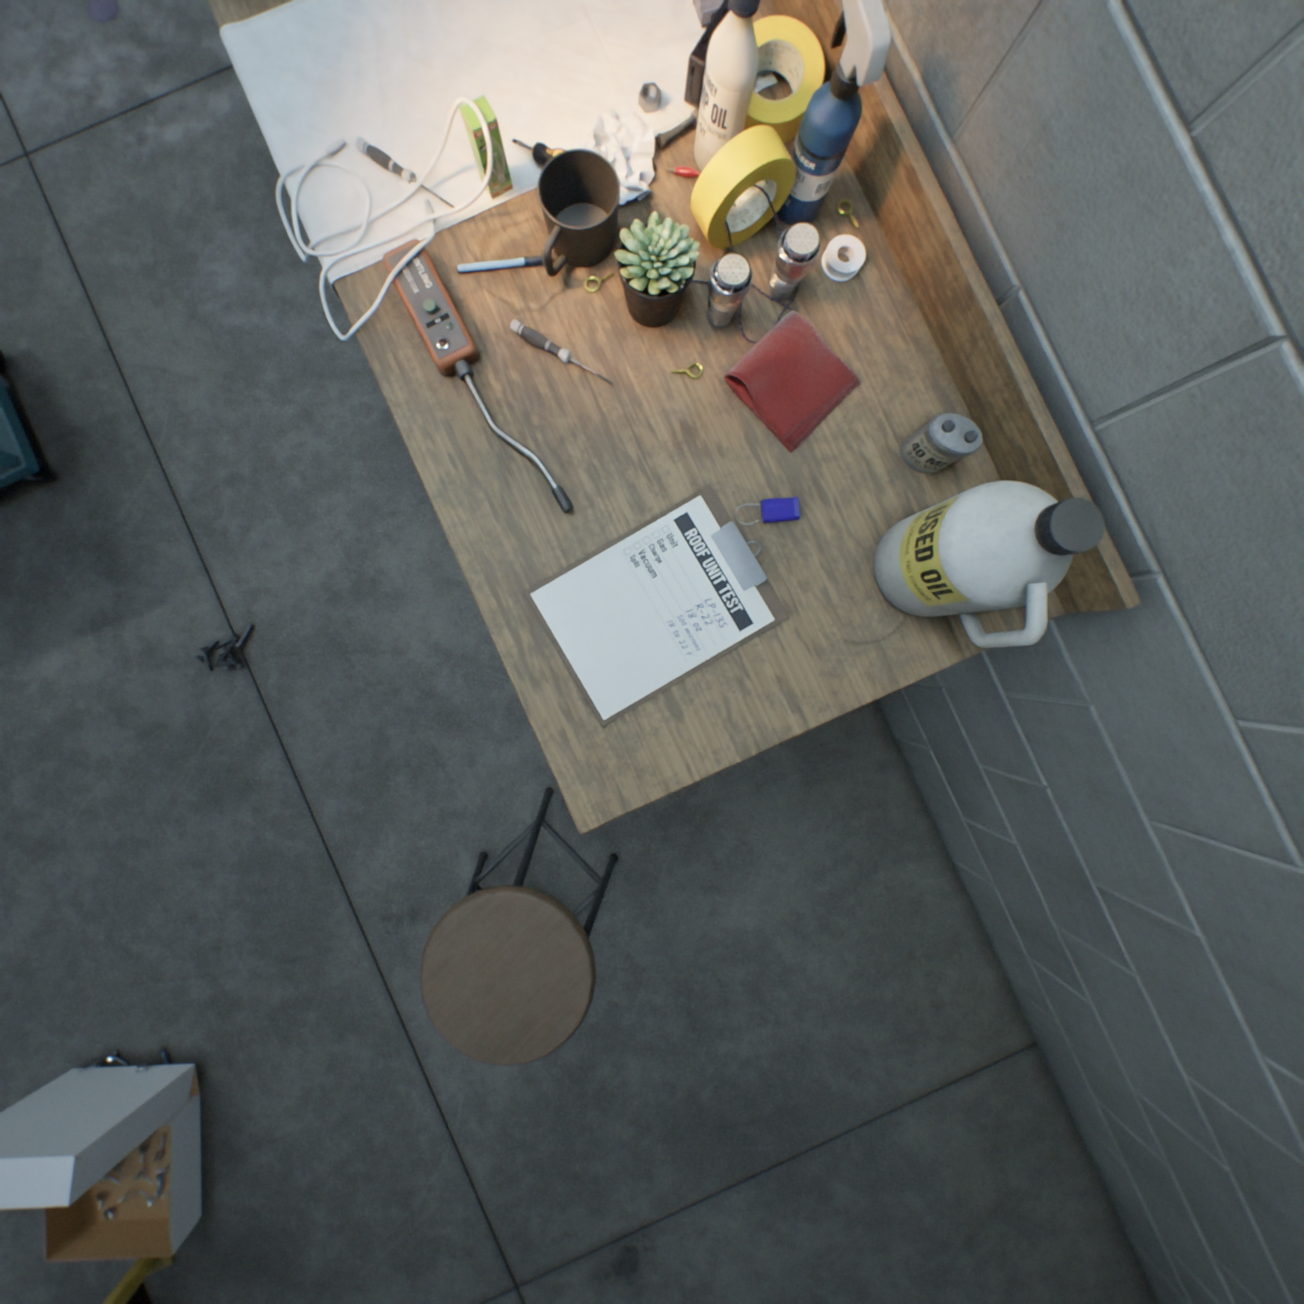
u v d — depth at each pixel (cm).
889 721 166.0
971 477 80.5
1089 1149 162.4
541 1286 163.4
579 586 79.4
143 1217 163.7
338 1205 164.0
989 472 80.5
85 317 172.6
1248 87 44.6
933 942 166.9
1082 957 121.8
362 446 171.5
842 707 79.4
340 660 169.3
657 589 79.5
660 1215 164.1
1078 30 53.1
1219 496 58.7
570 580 79.5
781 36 75.9
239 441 171.4
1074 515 53.0
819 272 81.5
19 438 156.3
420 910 166.9
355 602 169.9
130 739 168.4
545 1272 163.5
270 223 173.7
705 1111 165.1
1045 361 70.6
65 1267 163.3
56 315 172.6
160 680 169.0
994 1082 165.5
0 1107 164.8
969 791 138.0
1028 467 75.0
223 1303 163.1
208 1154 164.4
